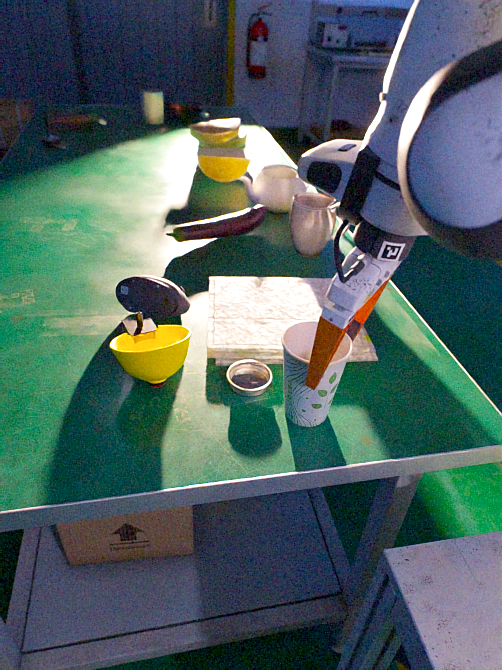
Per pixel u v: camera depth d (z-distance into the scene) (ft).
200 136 4.180
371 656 1.866
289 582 3.319
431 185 0.790
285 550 3.503
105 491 1.625
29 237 3.097
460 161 0.740
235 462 1.751
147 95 5.363
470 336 6.933
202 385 2.069
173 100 5.932
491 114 0.700
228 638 3.062
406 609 1.504
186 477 1.687
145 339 2.106
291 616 3.148
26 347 2.210
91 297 2.574
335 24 11.652
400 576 1.571
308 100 14.040
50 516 1.593
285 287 2.662
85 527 3.084
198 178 4.161
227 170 4.046
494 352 6.654
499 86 0.693
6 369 2.084
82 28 12.745
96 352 2.208
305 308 2.502
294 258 3.060
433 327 7.067
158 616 3.099
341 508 4.548
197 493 1.676
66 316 2.422
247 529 3.620
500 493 4.781
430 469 1.877
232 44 12.813
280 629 3.138
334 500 4.614
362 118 14.655
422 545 1.663
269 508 3.774
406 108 1.076
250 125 5.748
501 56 0.691
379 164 1.172
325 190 1.316
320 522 3.707
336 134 13.107
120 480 1.663
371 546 2.733
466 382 2.178
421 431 1.922
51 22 12.541
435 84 0.784
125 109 6.062
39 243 3.038
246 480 1.690
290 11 12.642
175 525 3.199
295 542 3.557
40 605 3.114
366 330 2.464
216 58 13.743
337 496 4.652
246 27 12.659
